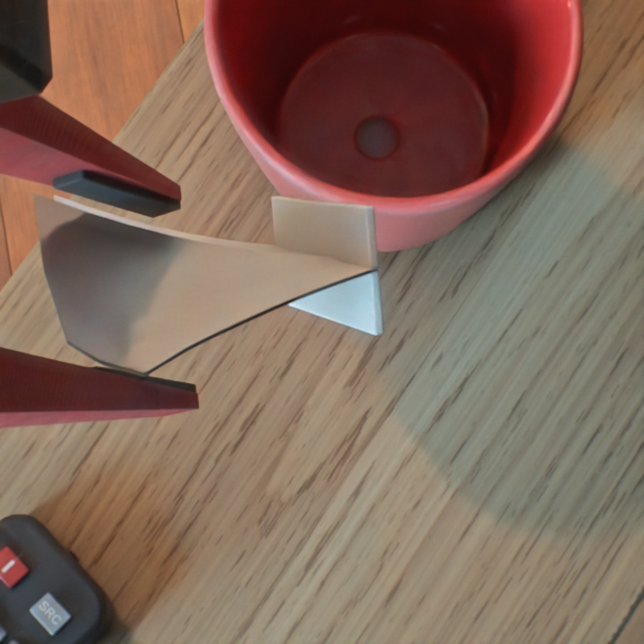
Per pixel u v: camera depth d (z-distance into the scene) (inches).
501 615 21.67
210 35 19.40
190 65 23.36
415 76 22.99
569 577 21.77
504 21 21.47
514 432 22.20
